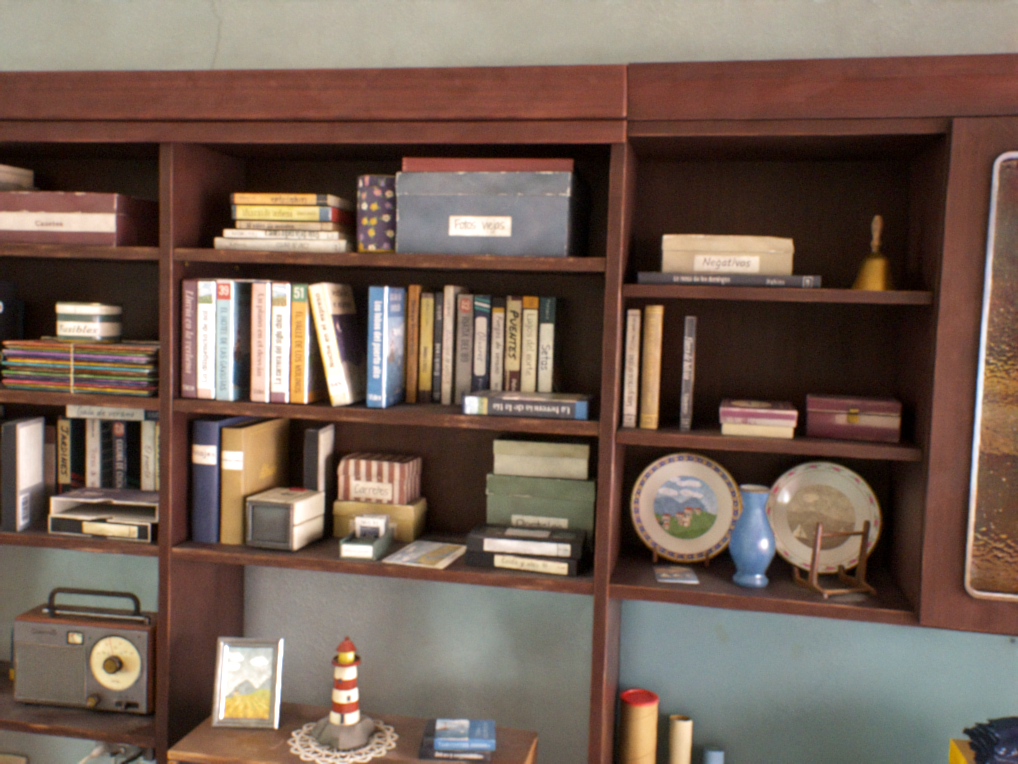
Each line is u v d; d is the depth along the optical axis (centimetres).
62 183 193.4
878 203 163.7
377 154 172.2
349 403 165.7
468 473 181.1
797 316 167.5
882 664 170.4
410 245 156.6
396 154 171.4
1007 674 166.5
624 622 178.9
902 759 170.8
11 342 171.1
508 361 166.9
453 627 185.8
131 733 169.9
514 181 151.8
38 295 196.2
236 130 156.5
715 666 176.1
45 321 196.3
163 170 161.0
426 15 178.8
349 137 152.9
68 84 160.3
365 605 189.1
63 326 173.2
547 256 151.5
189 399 164.2
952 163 135.4
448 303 168.0
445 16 178.1
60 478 185.5
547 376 165.9
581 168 173.1
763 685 174.7
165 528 165.4
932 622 140.1
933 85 135.4
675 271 153.4
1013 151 133.3
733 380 170.4
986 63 133.1
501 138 148.1
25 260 195.4
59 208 168.3
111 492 177.8
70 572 201.3
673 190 170.2
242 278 186.3
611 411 148.9
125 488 182.8
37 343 170.1
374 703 190.1
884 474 166.5
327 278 183.9
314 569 160.8
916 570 142.5
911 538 146.7
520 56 175.9
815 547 149.1
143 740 169.2
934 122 137.2
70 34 193.0
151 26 189.6
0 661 201.1
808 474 163.9
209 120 157.1
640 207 171.5
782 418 148.4
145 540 168.9
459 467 181.3
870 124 138.8
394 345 163.1
